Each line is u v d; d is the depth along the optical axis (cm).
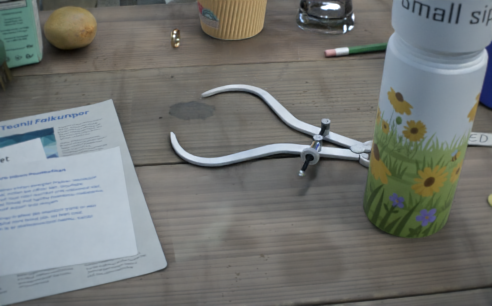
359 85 61.3
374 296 41.2
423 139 40.1
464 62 37.2
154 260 43.2
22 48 62.4
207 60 64.8
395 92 39.6
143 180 50.0
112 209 47.2
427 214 43.9
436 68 37.3
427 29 35.9
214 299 40.9
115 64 63.9
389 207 44.4
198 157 51.6
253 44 67.6
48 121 55.9
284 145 52.9
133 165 51.7
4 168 50.6
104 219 46.3
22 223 45.7
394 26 38.2
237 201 48.3
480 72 38.0
